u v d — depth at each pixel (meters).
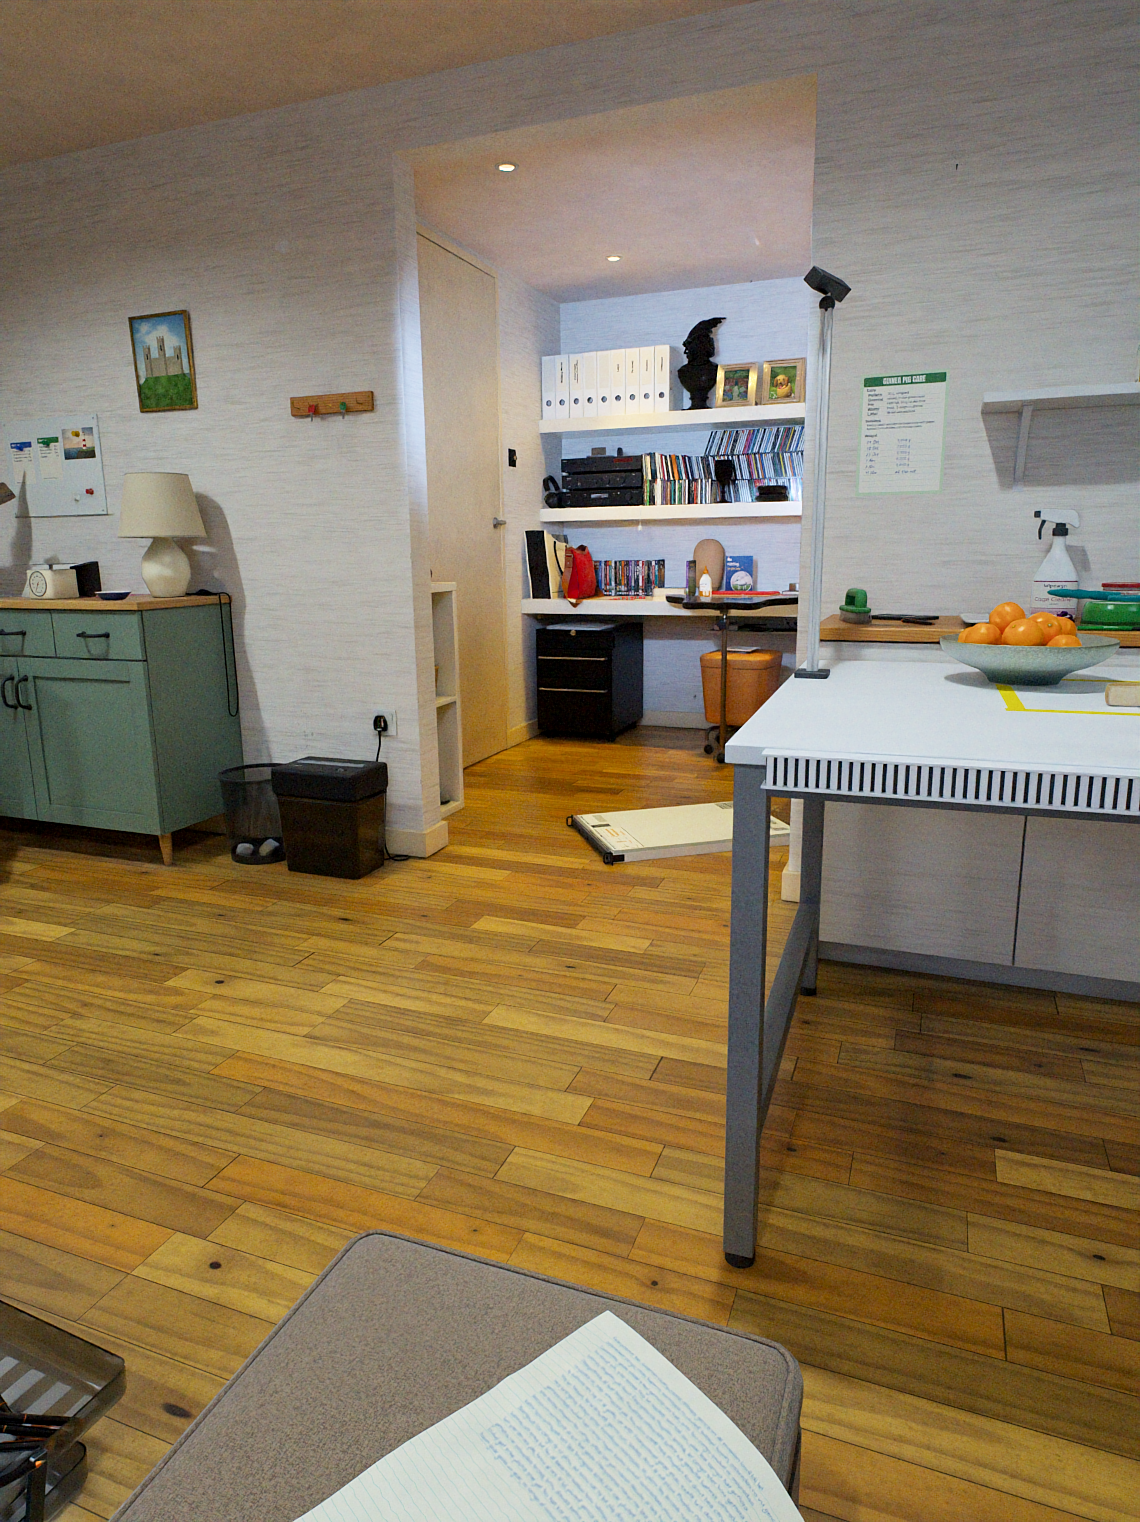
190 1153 1.615
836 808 2.192
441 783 3.749
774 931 2.511
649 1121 1.687
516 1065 1.876
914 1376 1.163
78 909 2.734
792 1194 1.492
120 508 3.346
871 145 2.285
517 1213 1.458
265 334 2.996
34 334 3.334
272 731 3.292
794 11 2.290
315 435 3.001
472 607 4.387
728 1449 0.649
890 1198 1.480
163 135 2.990
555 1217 1.448
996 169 2.203
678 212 3.767
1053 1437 1.081
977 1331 1.228
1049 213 2.182
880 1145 1.611
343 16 2.355
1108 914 2.023
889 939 2.206
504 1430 0.662
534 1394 0.690
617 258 4.366
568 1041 1.965
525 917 2.629
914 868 2.153
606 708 4.894
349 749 3.188
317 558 3.087
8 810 3.259
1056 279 2.202
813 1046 1.932
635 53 2.438
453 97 2.632
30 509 3.490
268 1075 1.852
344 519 3.022
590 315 5.101
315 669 3.175
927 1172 1.540
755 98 2.427
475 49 2.519
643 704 5.422
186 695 3.085
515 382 4.691
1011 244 2.220
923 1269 1.334
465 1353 0.732
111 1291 1.315
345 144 2.775
